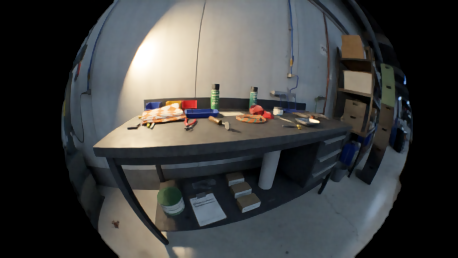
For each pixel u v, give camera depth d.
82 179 0.342
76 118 0.454
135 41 0.624
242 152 0.495
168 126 0.508
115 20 0.385
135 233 0.492
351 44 1.065
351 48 1.098
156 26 0.653
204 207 0.811
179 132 0.449
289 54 1.177
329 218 0.767
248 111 1.012
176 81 0.888
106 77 0.597
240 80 1.082
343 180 1.288
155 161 0.373
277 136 0.479
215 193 0.978
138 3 0.433
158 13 0.603
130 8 0.415
